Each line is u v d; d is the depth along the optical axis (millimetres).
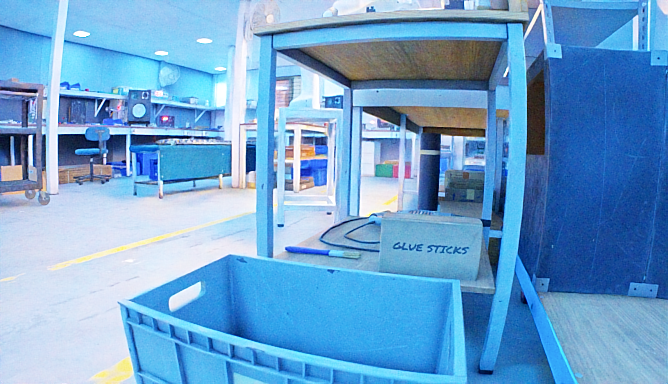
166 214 2354
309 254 887
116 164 5307
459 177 2637
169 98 6487
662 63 567
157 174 3255
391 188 4392
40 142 2315
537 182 815
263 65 792
